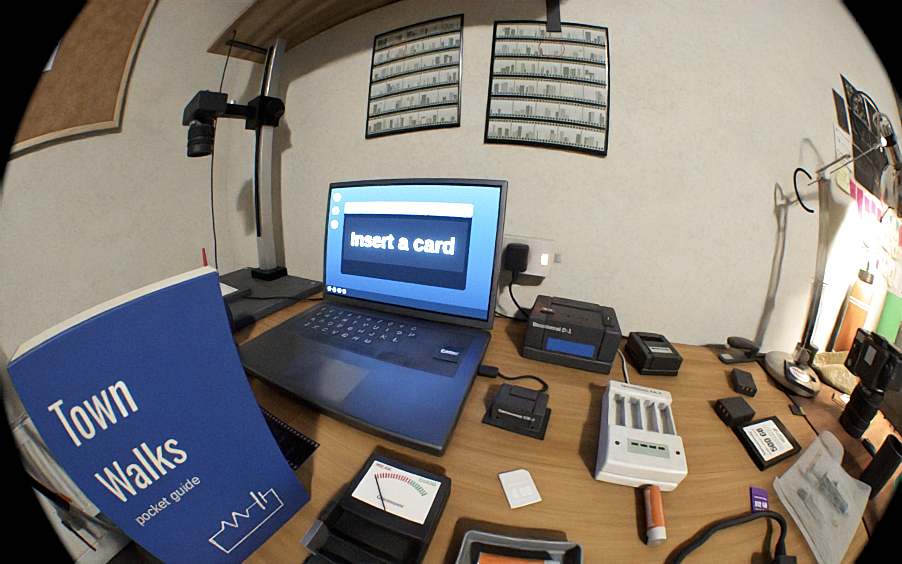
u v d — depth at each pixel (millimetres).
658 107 296
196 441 69
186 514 51
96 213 221
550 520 139
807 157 180
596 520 133
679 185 325
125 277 356
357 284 428
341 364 282
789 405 171
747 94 210
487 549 119
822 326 236
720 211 308
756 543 54
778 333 302
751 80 193
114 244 304
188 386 70
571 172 381
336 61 430
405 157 458
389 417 216
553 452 201
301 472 158
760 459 123
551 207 409
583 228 402
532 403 228
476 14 327
